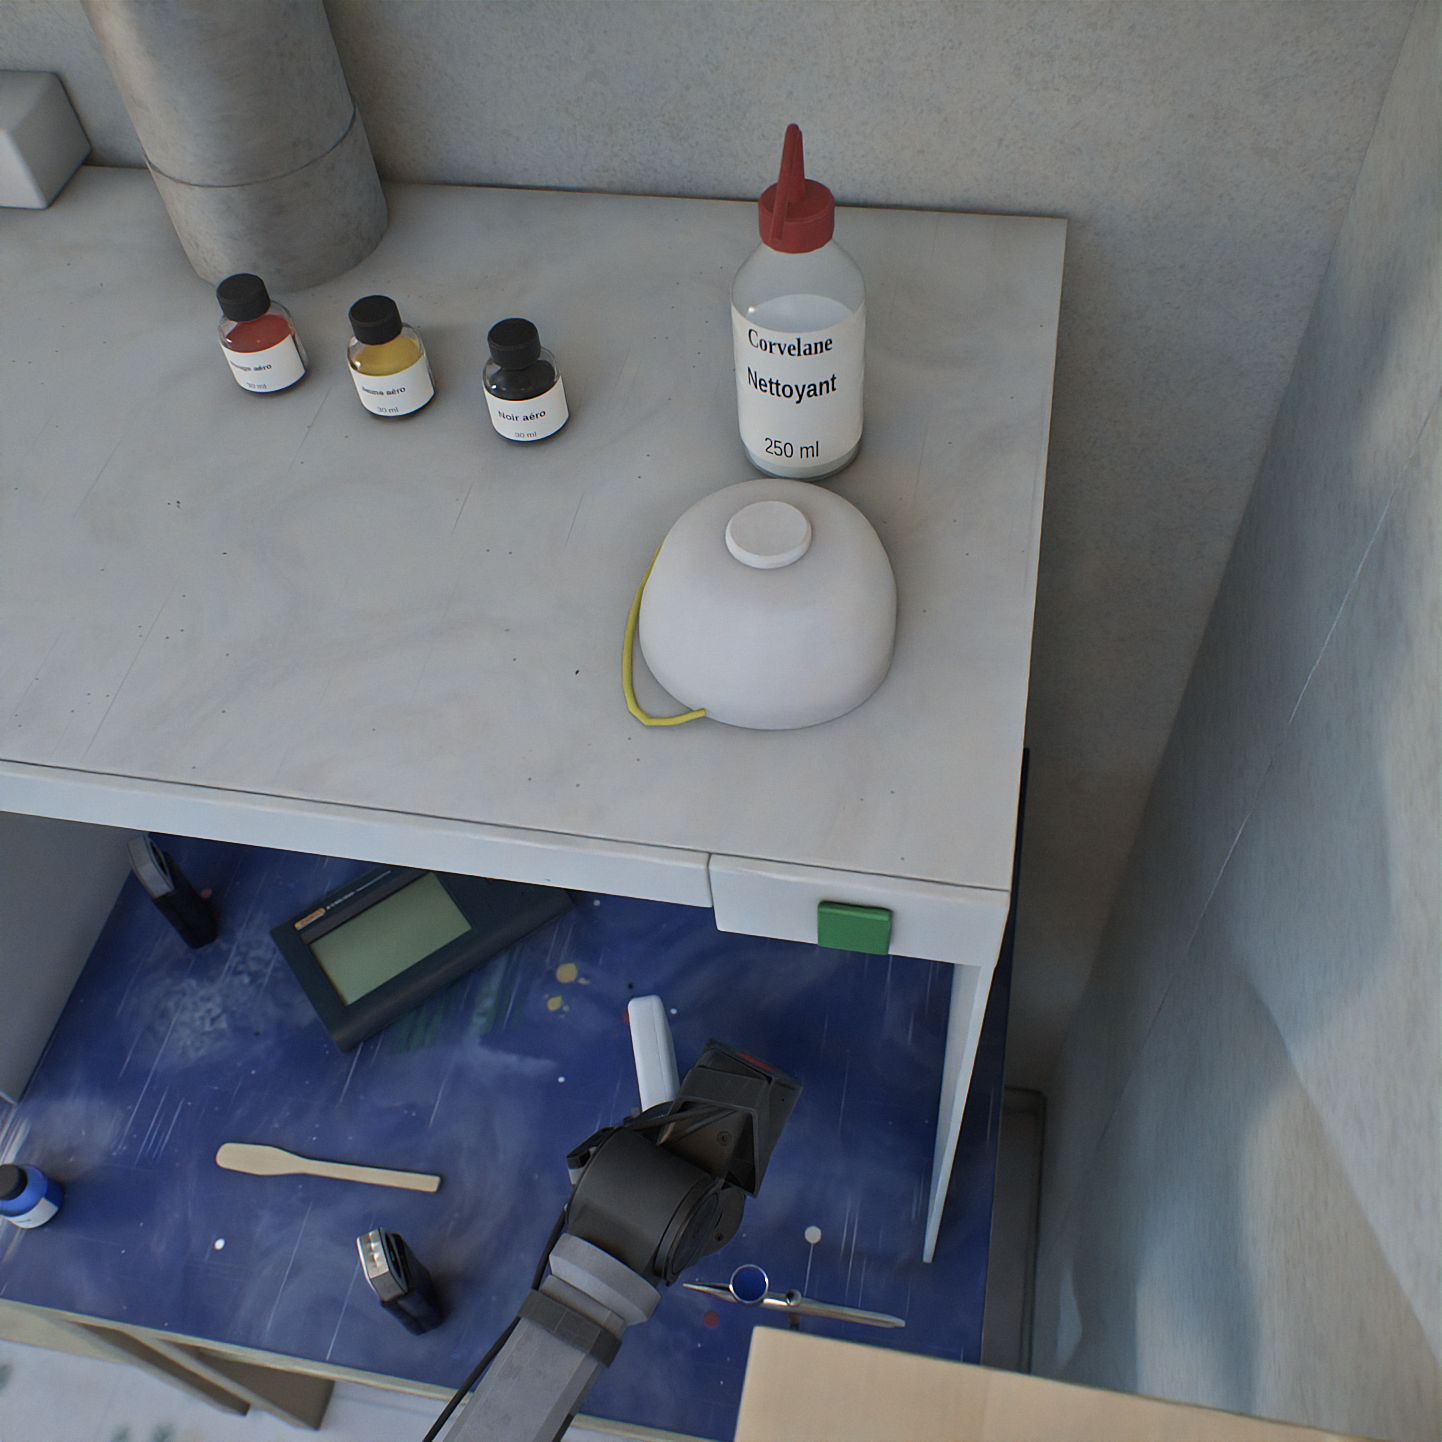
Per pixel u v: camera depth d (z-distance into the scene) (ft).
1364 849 2.014
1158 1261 3.180
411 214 2.782
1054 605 3.604
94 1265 3.418
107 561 2.286
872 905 1.880
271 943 3.898
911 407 2.368
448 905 3.770
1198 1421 1.419
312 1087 3.645
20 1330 5.453
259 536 2.295
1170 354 2.917
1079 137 2.571
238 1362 4.976
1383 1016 1.846
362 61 2.717
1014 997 5.466
